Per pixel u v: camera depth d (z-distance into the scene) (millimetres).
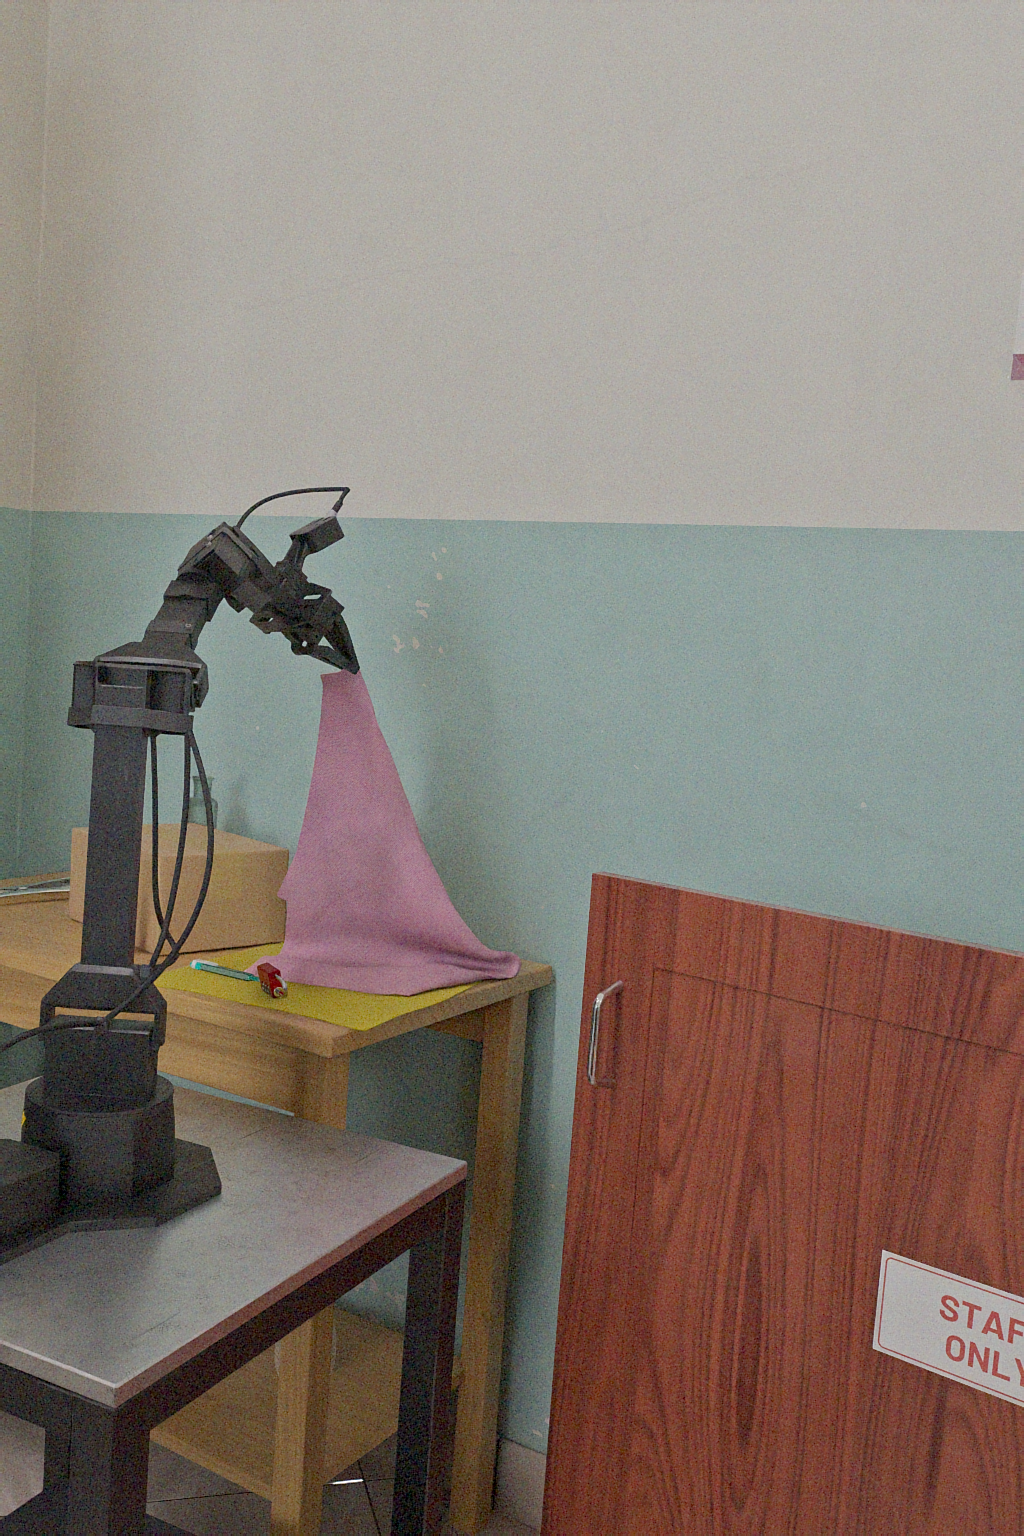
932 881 1527
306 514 1972
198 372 2070
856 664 1562
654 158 1666
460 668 1845
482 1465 1803
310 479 1966
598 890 1396
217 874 1706
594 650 1737
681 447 1663
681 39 1641
